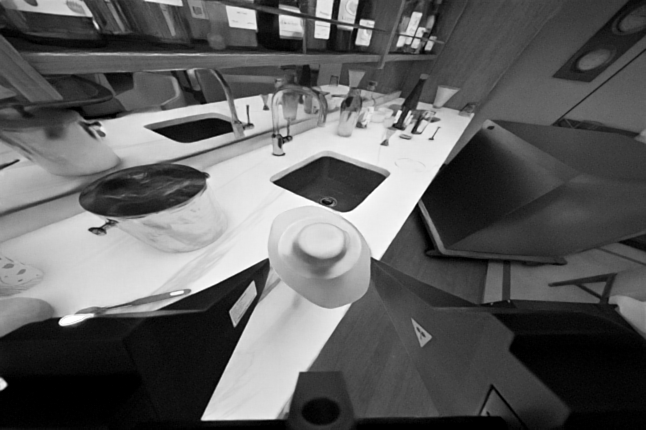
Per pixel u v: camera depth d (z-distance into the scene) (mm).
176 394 53
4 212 350
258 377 259
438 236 1361
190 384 58
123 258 363
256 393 247
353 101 749
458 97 1450
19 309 244
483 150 1102
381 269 99
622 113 1468
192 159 553
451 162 1354
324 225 75
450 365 58
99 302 306
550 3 999
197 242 368
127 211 257
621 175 692
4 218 347
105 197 264
